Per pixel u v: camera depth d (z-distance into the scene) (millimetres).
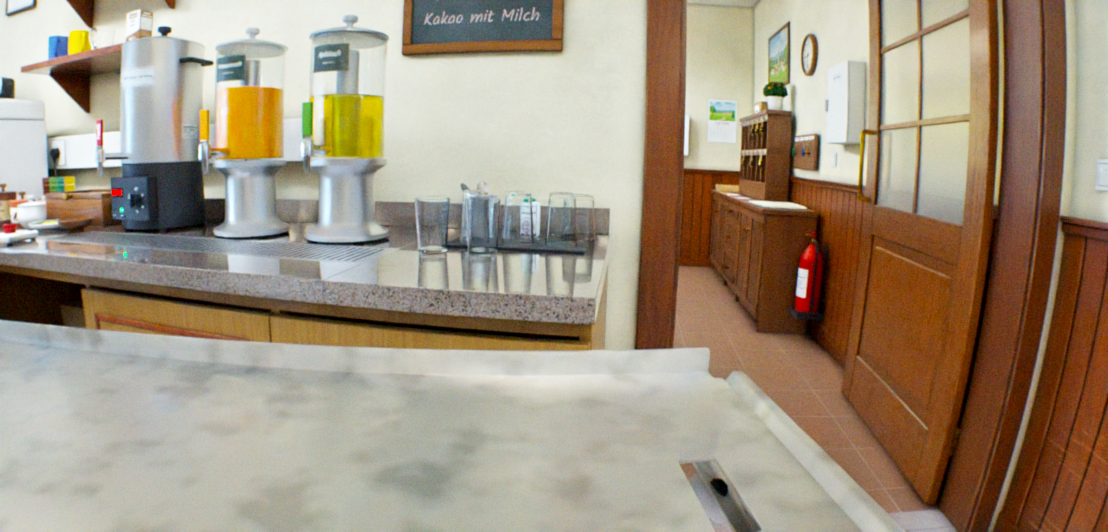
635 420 347
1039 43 1098
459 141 1348
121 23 1439
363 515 234
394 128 1365
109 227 1200
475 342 744
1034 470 1177
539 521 240
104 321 841
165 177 1144
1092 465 958
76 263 815
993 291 1334
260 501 233
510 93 1315
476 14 1285
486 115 1330
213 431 292
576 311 699
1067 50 1093
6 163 1280
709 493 312
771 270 3392
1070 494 1014
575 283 771
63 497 199
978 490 1282
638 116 1284
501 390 390
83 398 303
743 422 340
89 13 1431
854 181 2799
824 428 2116
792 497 252
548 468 288
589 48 1276
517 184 1345
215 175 1457
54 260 825
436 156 1361
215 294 818
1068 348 1119
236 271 768
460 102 1334
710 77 5393
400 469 278
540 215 1282
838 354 2860
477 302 714
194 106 1197
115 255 843
